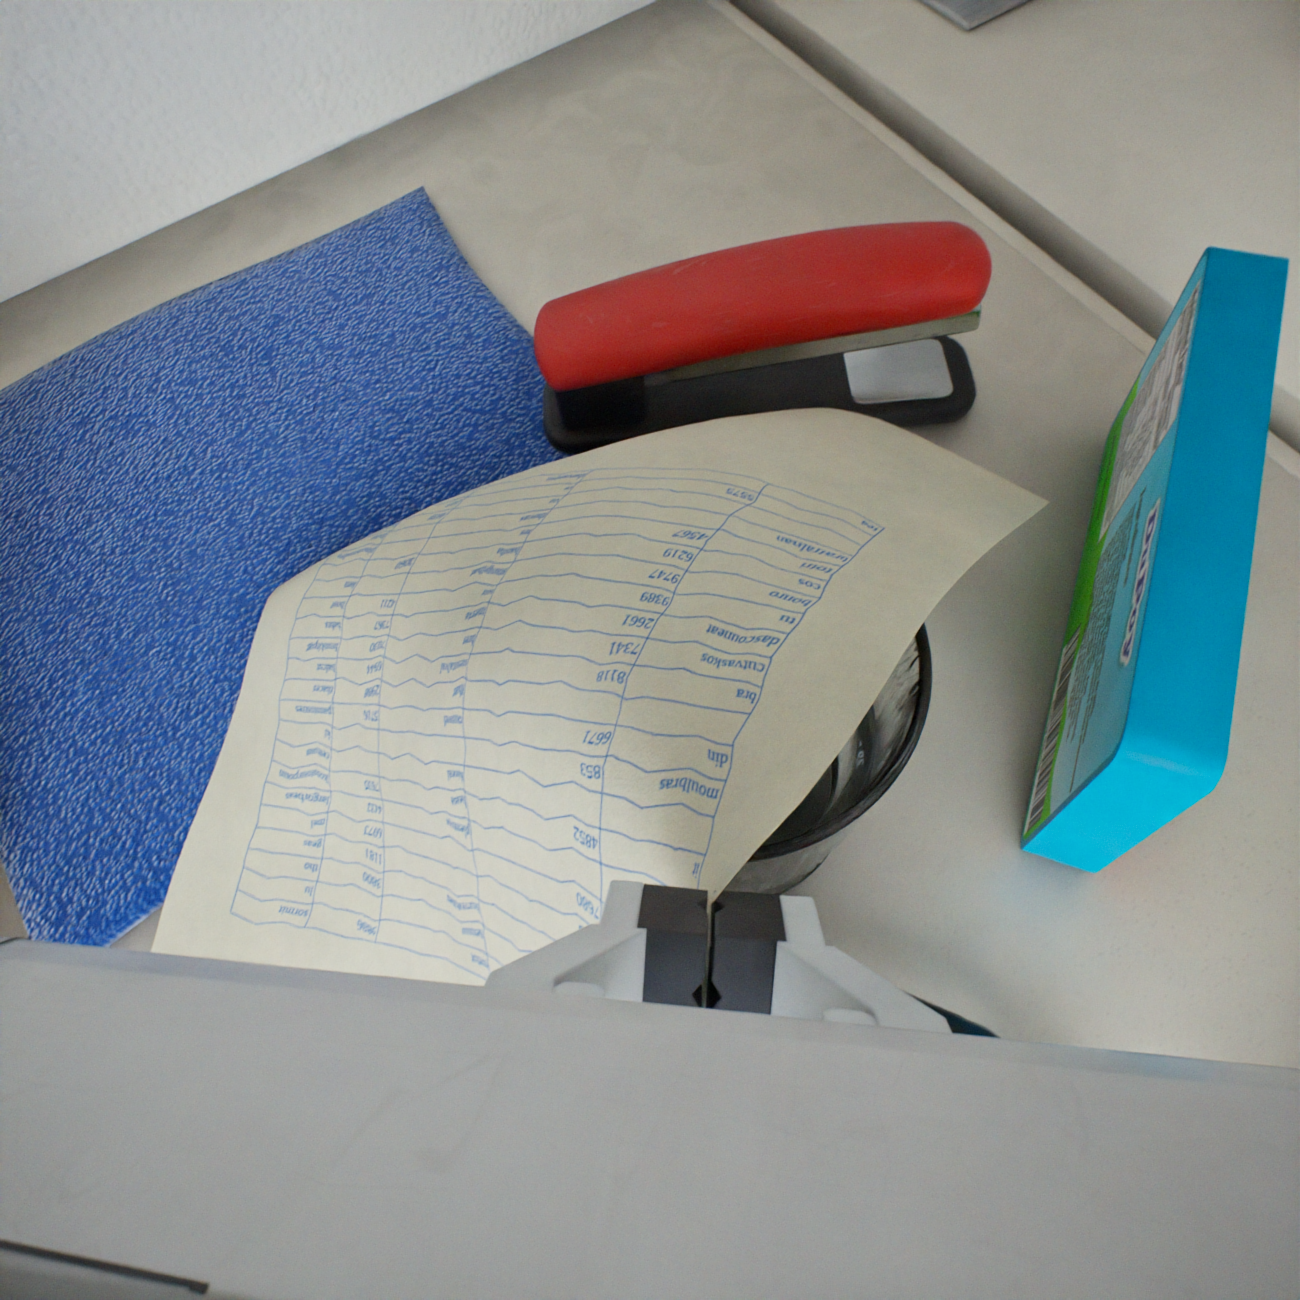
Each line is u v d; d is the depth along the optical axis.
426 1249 0.059
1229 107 0.369
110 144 0.382
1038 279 0.340
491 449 0.328
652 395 0.322
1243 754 0.253
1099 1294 0.058
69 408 0.362
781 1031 0.085
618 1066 0.078
